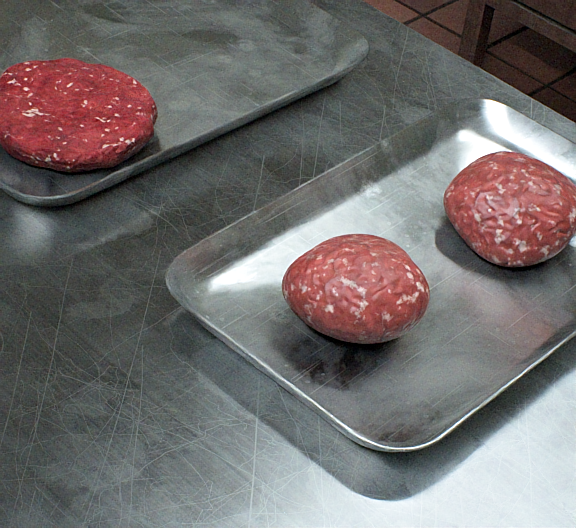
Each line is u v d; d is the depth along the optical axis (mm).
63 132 776
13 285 705
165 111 828
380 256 671
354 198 780
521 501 629
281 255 738
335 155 816
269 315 702
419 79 887
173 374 669
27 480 611
